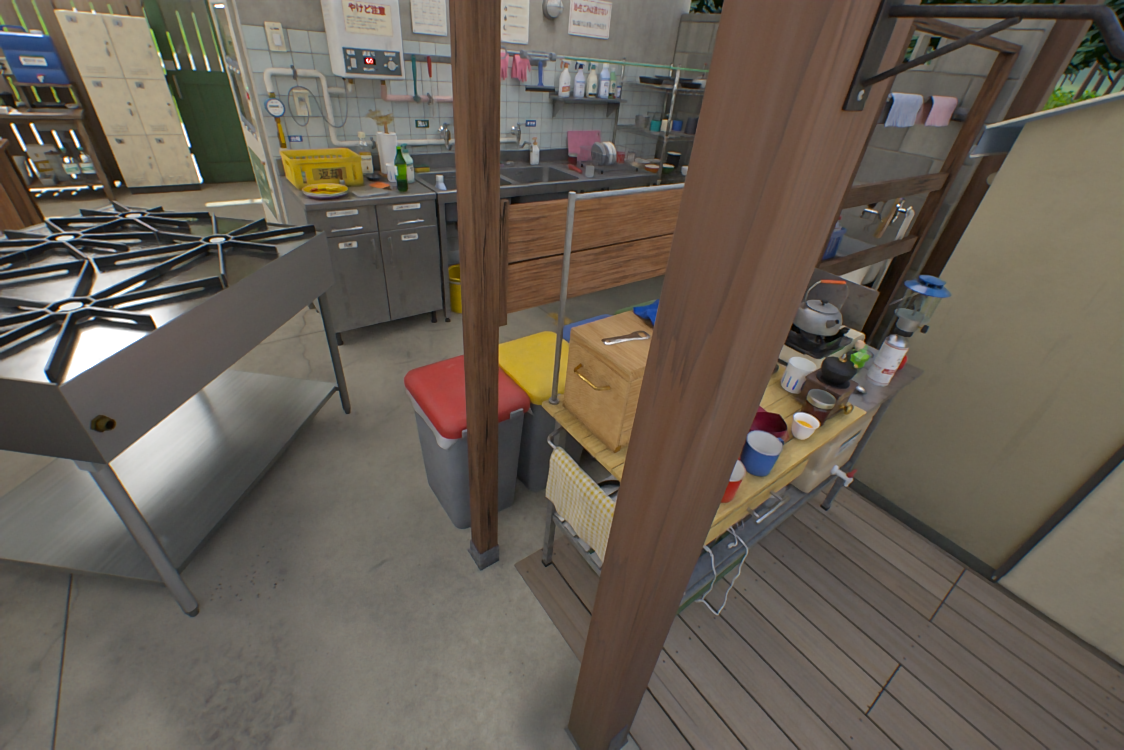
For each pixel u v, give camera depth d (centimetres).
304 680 136.0
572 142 368.1
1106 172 131.5
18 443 107.4
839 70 37.6
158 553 130.5
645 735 131.1
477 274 107.1
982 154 152.7
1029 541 167.3
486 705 134.7
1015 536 171.5
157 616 147.1
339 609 153.5
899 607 169.7
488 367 123.1
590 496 114.2
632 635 86.4
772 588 172.7
